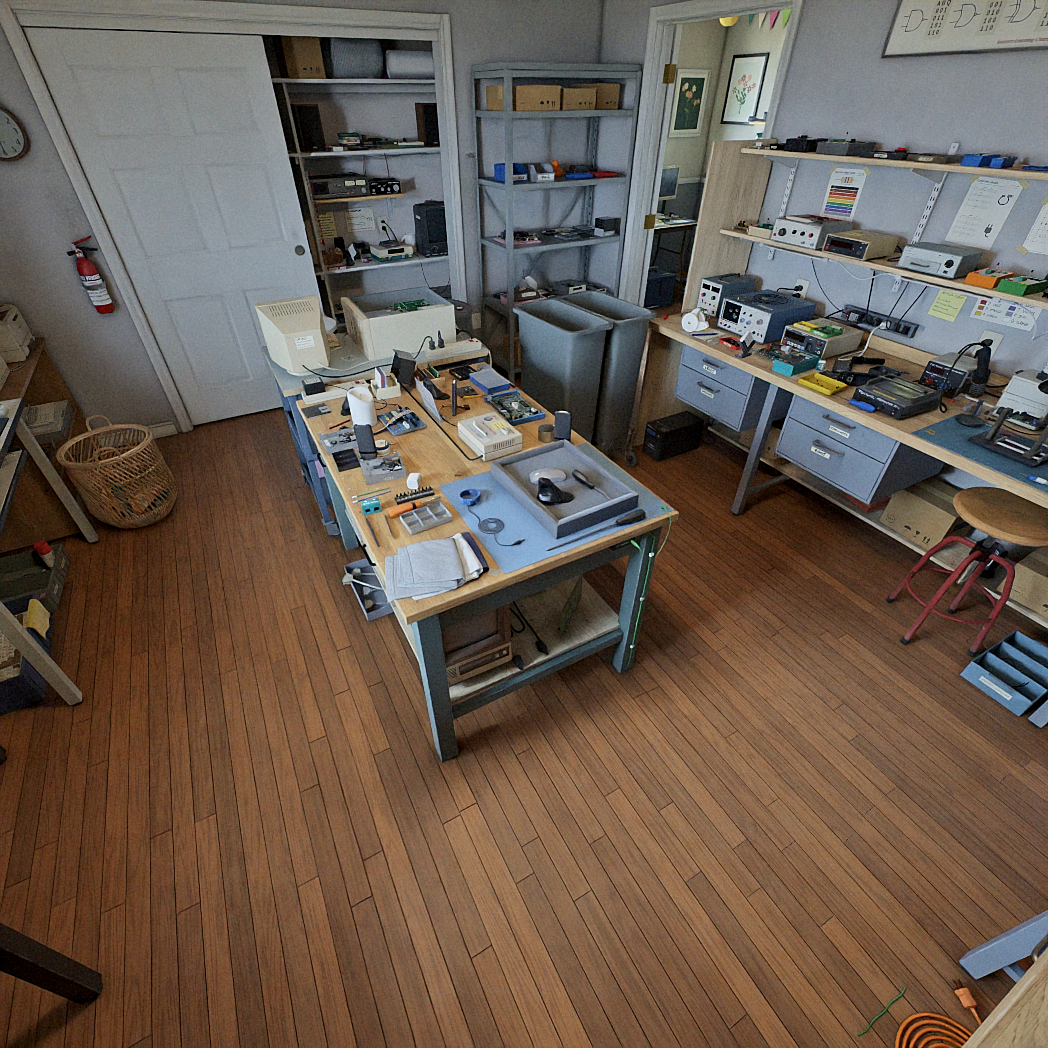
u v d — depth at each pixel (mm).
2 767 1764
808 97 2466
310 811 1651
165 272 3048
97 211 2751
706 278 2866
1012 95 1886
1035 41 1794
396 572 1369
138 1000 1307
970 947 1382
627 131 3471
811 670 2048
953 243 2160
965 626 2215
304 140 3292
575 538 1468
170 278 3074
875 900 1463
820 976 1337
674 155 5363
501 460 1706
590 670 2052
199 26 2583
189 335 3275
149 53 2561
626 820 1627
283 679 2026
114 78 2553
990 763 1761
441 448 1867
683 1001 1303
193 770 1753
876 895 1472
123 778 1734
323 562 2535
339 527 2547
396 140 3853
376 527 1526
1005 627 2210
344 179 3591
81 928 1421
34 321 2875
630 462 3183
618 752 1796
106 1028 1268
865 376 2166
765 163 2666
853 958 1365
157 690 1991
